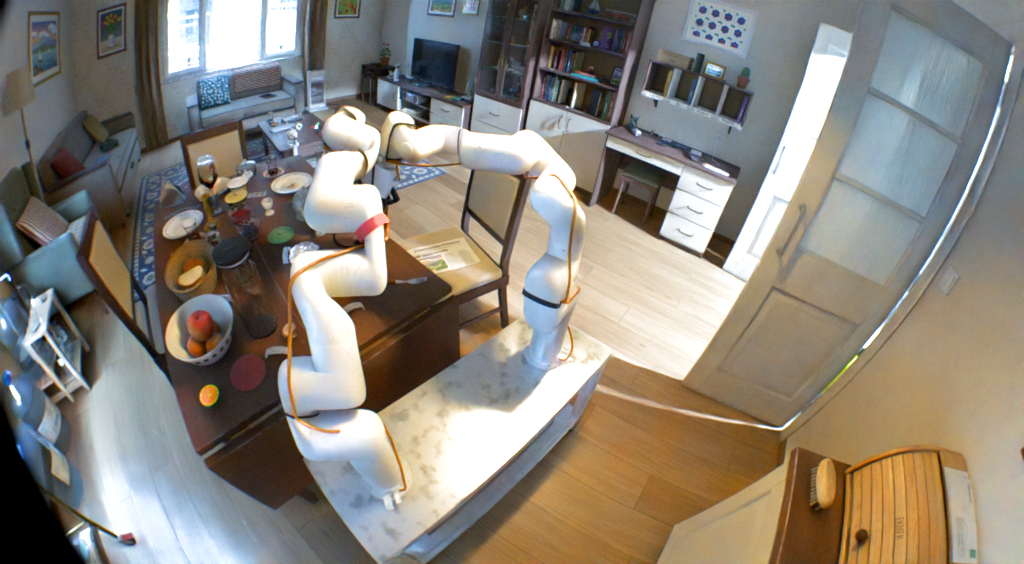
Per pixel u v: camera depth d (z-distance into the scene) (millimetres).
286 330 614
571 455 1232
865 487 406
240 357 517
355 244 948
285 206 1049
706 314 2233
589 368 1017
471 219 2638
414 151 736
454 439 710
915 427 575
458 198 2867
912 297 914
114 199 972
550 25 3050
